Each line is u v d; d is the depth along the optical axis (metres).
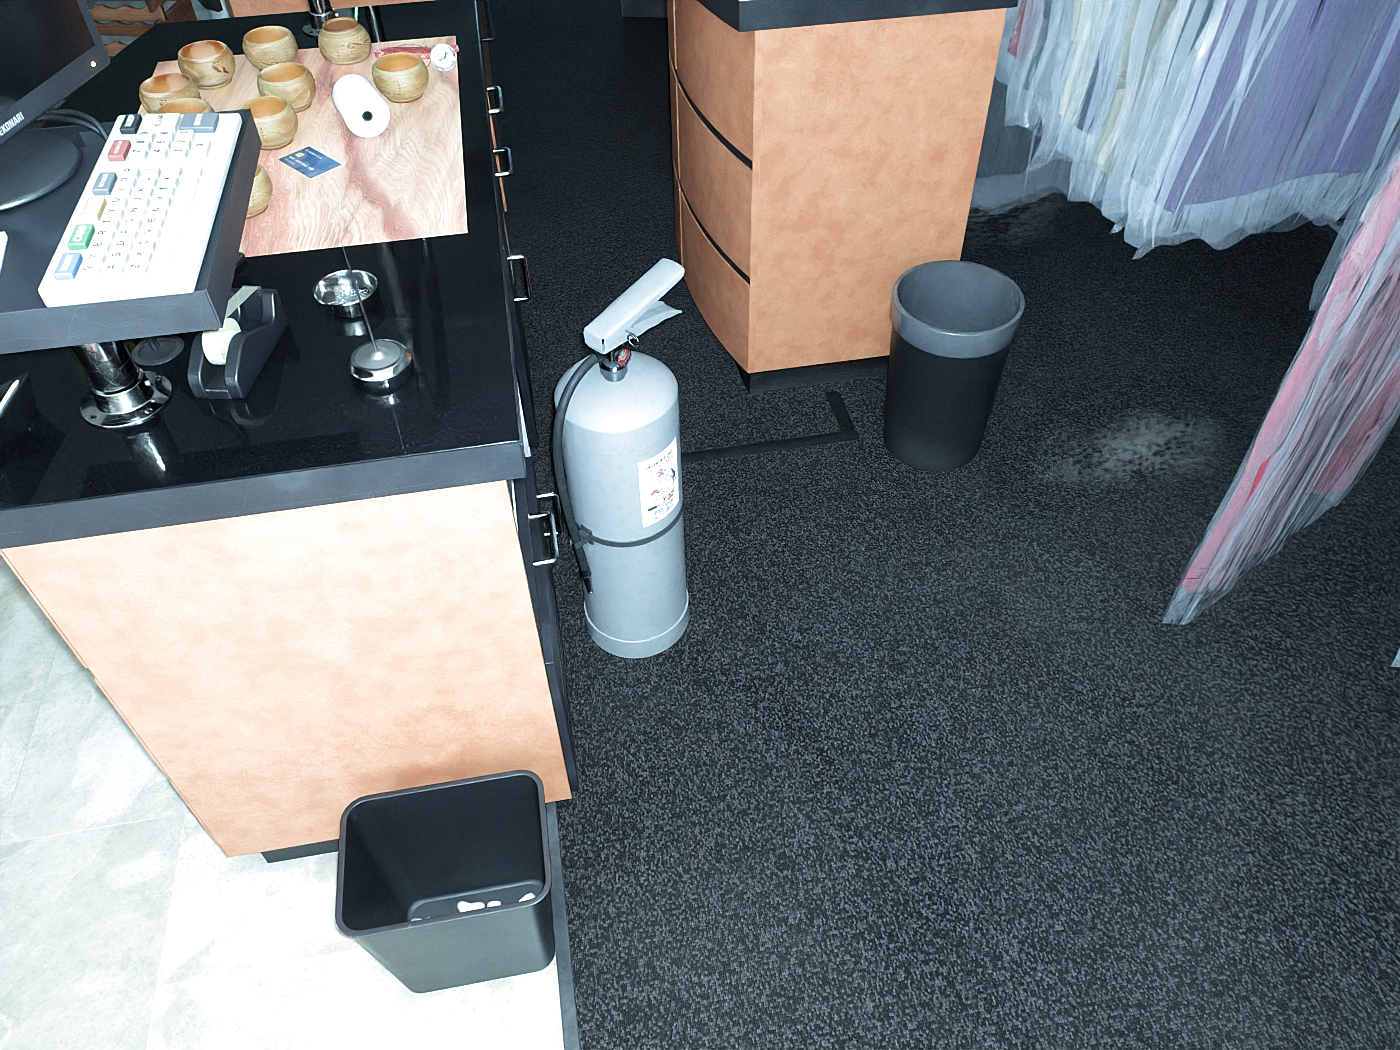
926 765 1.903
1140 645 2.079
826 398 2.609
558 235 3.142
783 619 2.137
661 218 3.199
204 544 1.212
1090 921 1.704
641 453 1.694
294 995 1.643
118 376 1.171
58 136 1.101
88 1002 1.640
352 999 1.638
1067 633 2.102
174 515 1.146
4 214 1.013
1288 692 1.999
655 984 1.646
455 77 1.792
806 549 2.266
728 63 2.081
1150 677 2.027
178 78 1.700
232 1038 1.601
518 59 3.996
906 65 2.051
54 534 1.135
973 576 2.207
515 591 1.367
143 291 0.903
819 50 1.998
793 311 2.424
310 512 1.207
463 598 1.359
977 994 1.629
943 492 2.378
